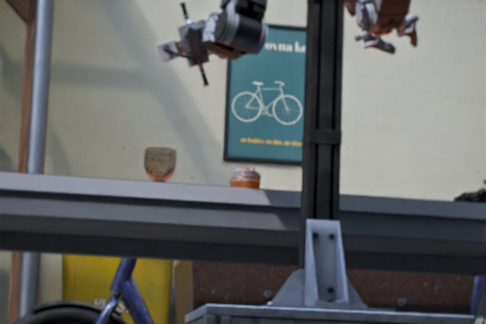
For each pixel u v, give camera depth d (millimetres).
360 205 2129
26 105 3653
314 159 1864
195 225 2078
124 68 4993
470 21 5296
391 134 5166
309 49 1897
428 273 2914
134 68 5001
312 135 1857
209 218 2083
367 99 5166
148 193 2058
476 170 5215
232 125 5036
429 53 5243
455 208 2163
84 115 4939
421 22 5254
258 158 5029
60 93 4933
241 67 5074
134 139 4964
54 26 4962
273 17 5136
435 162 5186
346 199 2125
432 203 2156
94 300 4263
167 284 4327
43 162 3577
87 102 4948
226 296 2941
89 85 4958
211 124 5030
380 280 3008
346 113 5141
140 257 2760
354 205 2127
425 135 5193
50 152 4896
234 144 5027
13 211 2019
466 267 2896
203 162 5004
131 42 5012
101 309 3143
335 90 1883
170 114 5004
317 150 1867
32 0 3696
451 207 2162
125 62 4997
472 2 5309
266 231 2129
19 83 4908
